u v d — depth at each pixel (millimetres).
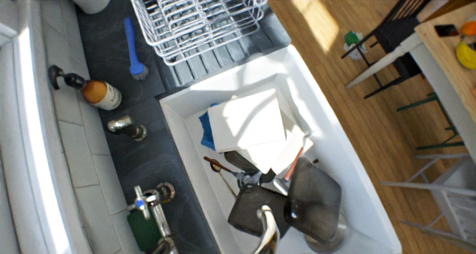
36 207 228
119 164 444
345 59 1525
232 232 632
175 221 417
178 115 654
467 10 769
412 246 1204
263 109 516
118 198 400
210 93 606
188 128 712
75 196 295
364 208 509
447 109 790
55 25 415
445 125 1407
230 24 504
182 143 537
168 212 422
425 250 1195
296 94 632
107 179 393
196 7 520
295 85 610
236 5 518
